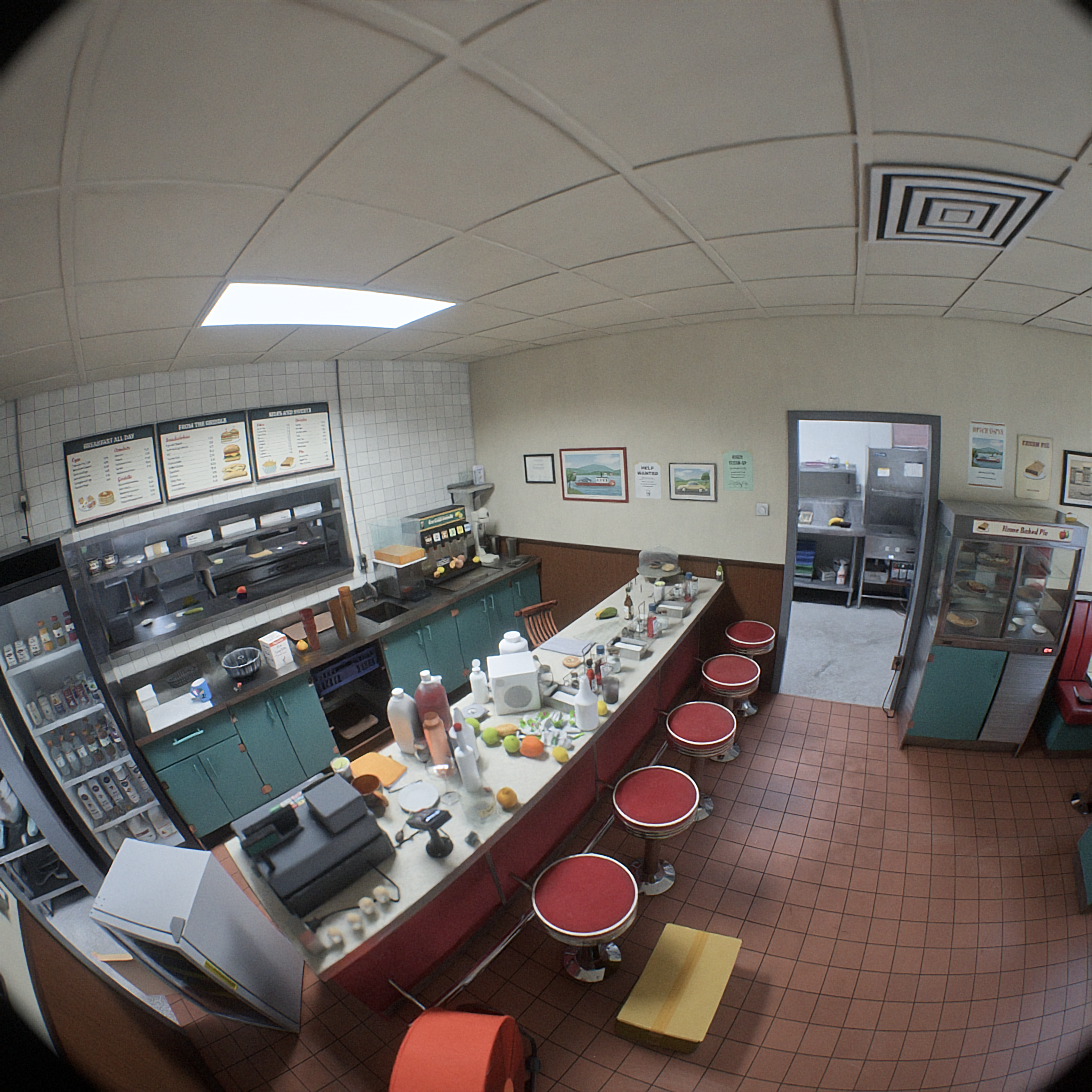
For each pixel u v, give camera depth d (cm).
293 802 107.4
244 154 53.6
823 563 511.3
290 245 104.1
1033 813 128.6
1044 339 156.6
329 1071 60.9
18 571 90.4
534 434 390.4
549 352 361.7
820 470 463.1
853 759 231.0
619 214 119.9
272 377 257.6
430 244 130.0
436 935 121.6
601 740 218.4
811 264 154.6
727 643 293.1
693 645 335.9
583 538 388.2
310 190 77.7
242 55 26.9
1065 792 125.9
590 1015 105.6
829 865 160.6
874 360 231.6
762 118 62.9
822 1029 76.1
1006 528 168.7
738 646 283.5
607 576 383.9
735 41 40.1
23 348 70.8
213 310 131.2
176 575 395.3
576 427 365.6
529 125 69.8
